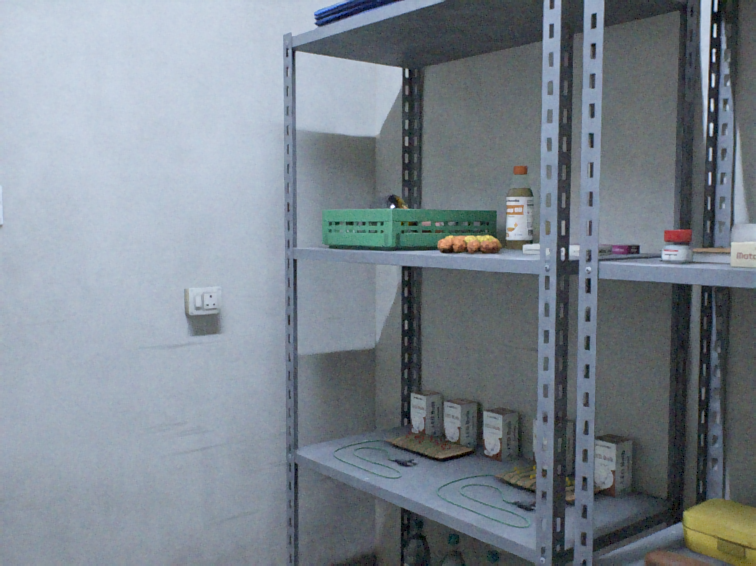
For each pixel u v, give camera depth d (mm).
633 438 1873
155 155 2094
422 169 2391
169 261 2134
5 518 1910
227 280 2246
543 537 1502
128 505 2100
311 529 2476
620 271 1353
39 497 1956
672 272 1279
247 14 2241
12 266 1888
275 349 2358
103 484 2055
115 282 2045
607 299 1911
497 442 2081
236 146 2241
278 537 2401
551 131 1447
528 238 1943
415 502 1784
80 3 1954
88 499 2032
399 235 1888
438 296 2361
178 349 2164
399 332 2505
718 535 1462
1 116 1856
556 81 1434
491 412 2094
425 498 1800
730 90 1649
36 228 1918
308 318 2426
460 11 1728
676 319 1765
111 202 2028
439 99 2323
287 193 2125
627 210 1859
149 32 2067
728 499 1703
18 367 1909
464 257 1634
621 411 1895
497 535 1597
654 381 1825
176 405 2169
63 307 1967
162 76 2095
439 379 2373
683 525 1537
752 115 1629
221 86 2202
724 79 1670
